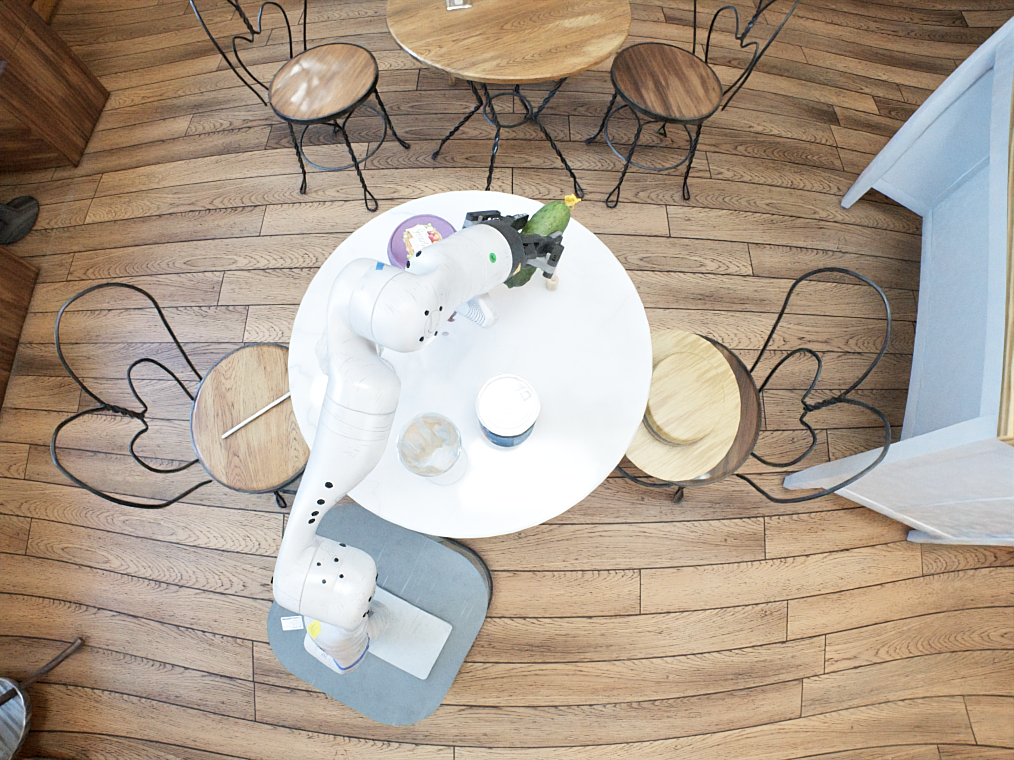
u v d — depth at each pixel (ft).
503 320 2.903
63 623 4.486
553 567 4.819
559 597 4.736
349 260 3.011
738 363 3.821
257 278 5.680
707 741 4.267
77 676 4.329
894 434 5.162
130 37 7.143
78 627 4.481
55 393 5.266
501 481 2.654
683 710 4.379
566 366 2.829
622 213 5.920
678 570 4.798
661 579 4.775
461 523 2.592
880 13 7.421
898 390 5.314
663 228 5.869
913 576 4.680
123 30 7.212
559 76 3.492
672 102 4.571
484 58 3.500
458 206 3.115
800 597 4.679
